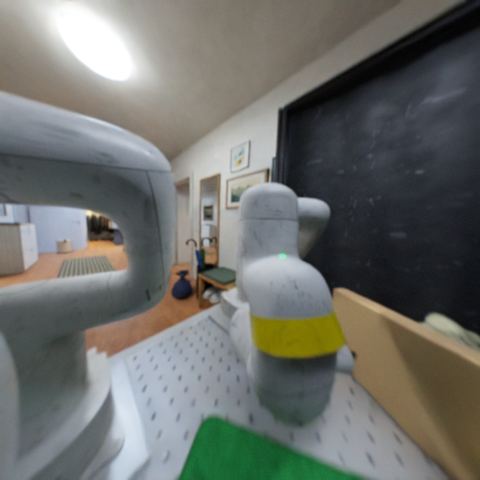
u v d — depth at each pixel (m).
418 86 0.395
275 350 0.102
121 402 0.223
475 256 0.346
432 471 0.173
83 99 1.237
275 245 0.156
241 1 0.672
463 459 0.159
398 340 0.213
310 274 0.123
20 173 0.071
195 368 0.289
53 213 3.664
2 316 0.123
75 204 0.095
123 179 0.091
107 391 0.189
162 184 0.109
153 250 0.131
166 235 0.133
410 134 0.411
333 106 0.531
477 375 0.151
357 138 0.486
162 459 0.178
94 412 0.169
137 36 0.807
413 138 0.407
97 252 3.768
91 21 0.737
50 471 0.134
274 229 0.157
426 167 0.392
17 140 0.066
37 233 3.518
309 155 0.587
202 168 1.814
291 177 0.656
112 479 0.157
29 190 0.078
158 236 0.126
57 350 0.150
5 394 0.061
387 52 0.392
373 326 0.245
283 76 1.011
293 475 0.167
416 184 0.407
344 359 0.177
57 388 0.149
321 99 0.535
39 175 0.074
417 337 0.194
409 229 0.422
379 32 0.712
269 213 0.159
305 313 0.109
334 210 0.550
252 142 1.268
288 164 0.663
